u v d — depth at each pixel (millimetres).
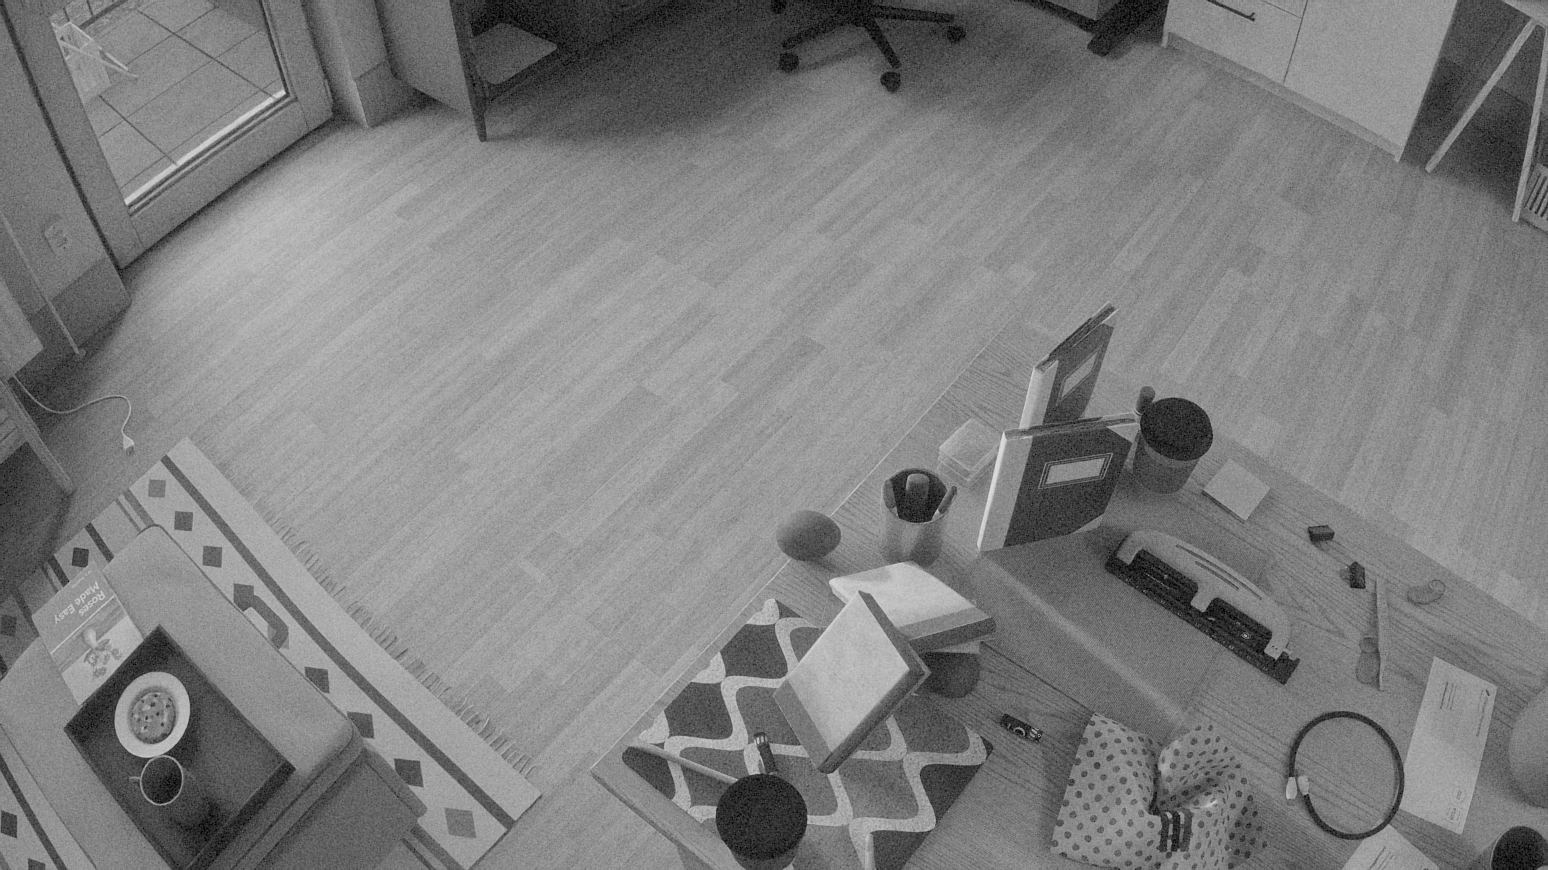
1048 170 2938
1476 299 2655
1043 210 2829
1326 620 1234
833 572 1292
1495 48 2904
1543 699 1019
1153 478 1304
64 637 1503
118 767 1373
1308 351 2519
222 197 2907
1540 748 993
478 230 2783
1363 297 2646
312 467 2294
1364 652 1200
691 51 3310
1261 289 2655
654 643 2042
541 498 2251
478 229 2786
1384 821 1051
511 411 2398
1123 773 1068
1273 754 1125
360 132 3087
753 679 1199
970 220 2799
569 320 2574
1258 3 3019
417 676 1981
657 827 1097
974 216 2809
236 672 1508
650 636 2051
